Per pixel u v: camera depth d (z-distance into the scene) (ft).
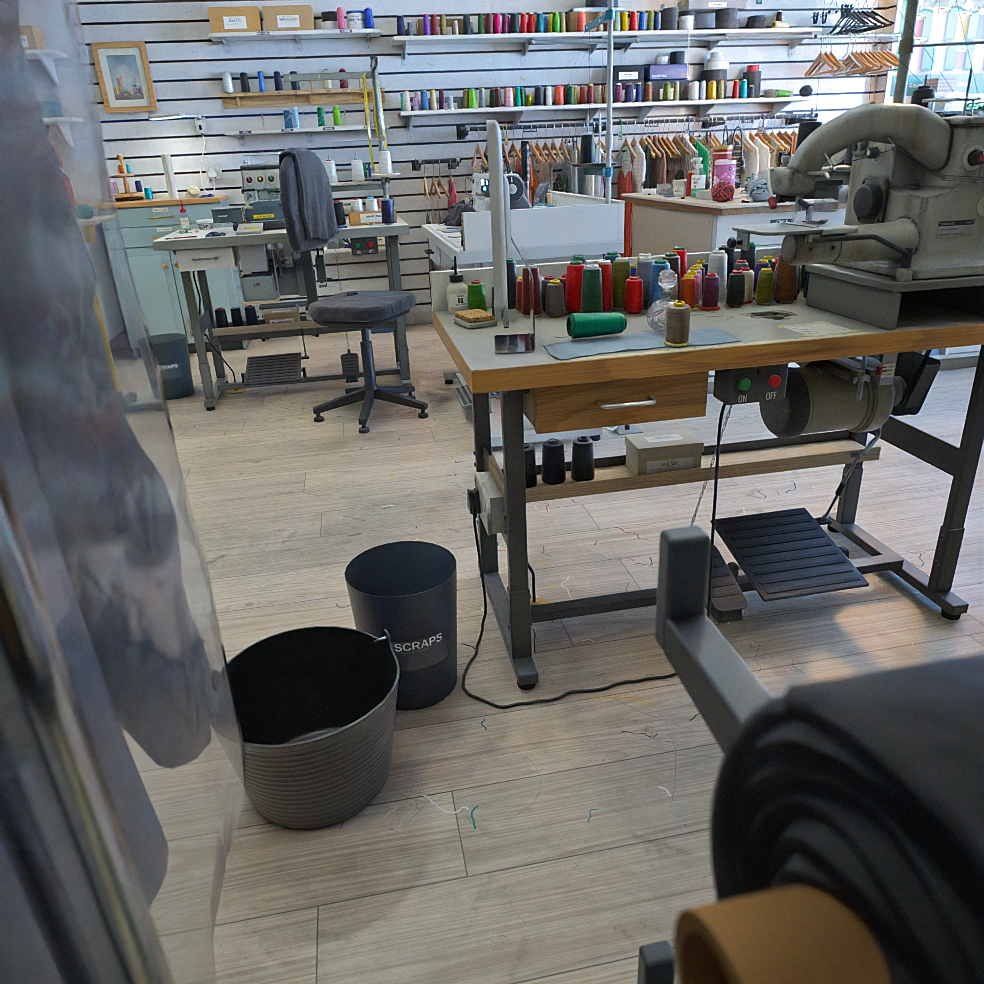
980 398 5.323
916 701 0.419
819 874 0.444
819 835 0.447
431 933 3.690
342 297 10.722
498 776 4.607
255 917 3.808
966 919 0.348
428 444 9.969
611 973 3.469
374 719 4.126
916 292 5.456
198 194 15.063
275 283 11.880
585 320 4.673
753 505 7.874
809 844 0.449
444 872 4.003
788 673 5.372
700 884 3.869
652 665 5.526
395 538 7.551
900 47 5.657
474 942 3.637
